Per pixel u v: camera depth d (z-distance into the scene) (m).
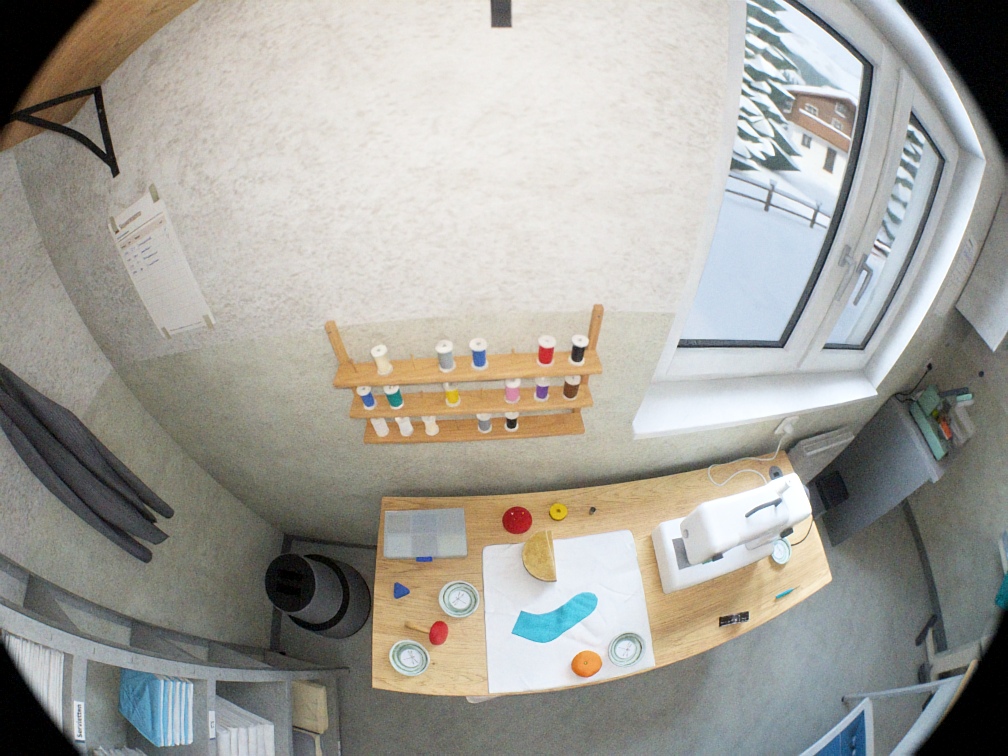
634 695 0.910
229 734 0.290
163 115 0.177
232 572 0.920
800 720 0.495
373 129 0.299
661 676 0.953
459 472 0.880
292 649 1.028
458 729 0.848
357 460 0.824
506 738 0.816
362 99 0.266
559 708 0.913
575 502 0.868
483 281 0.478
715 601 0.619
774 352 0.767
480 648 0.606
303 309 0.483
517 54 0.241
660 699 0.868
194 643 0.548
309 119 0.270
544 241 0.434
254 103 0.229
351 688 0.943
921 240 0.369
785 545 0.667
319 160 0.316
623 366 0.620
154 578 0.511
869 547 1.041
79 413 0.359
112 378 0.495
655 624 0.610
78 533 0.276
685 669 0.950
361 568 1.382
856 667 0.536
